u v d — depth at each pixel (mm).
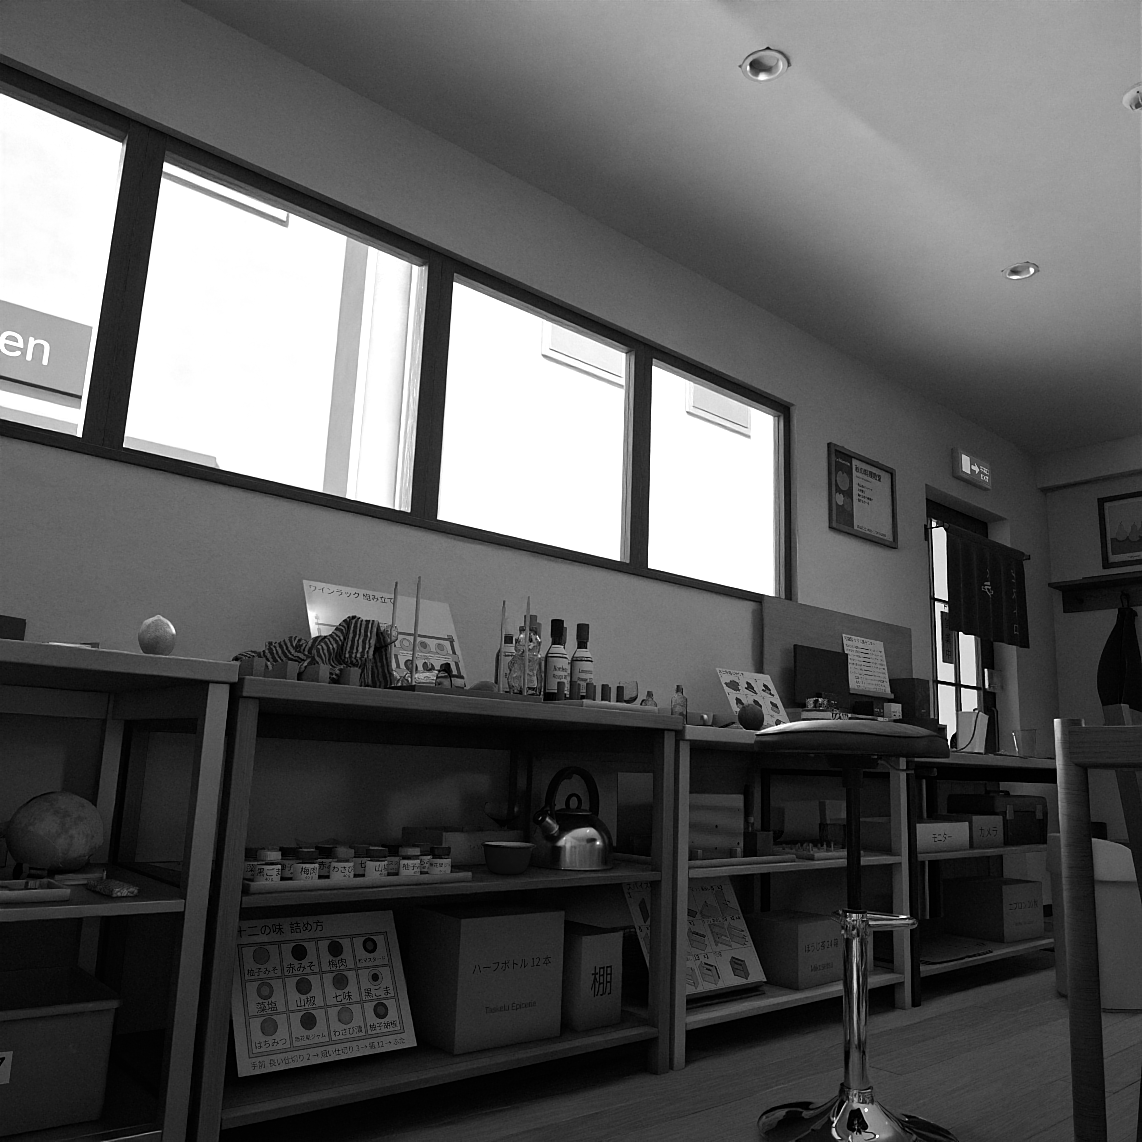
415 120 2771
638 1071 2141
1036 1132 1833
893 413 4410
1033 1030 2597
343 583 2449
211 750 1561
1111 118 2634
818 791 3670
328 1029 1769
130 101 2233
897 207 3104
